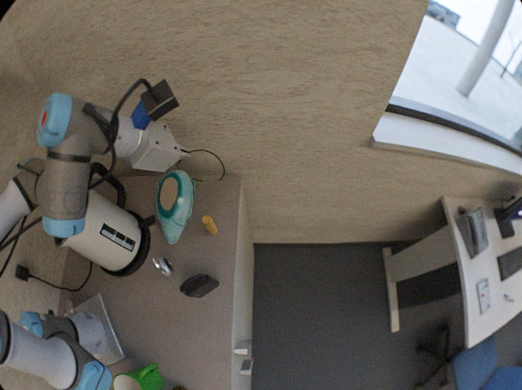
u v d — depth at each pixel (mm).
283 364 1031
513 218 537
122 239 376
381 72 331
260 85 387
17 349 69
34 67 212
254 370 1010
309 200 820
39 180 150
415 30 230
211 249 471
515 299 468
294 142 538
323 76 360
